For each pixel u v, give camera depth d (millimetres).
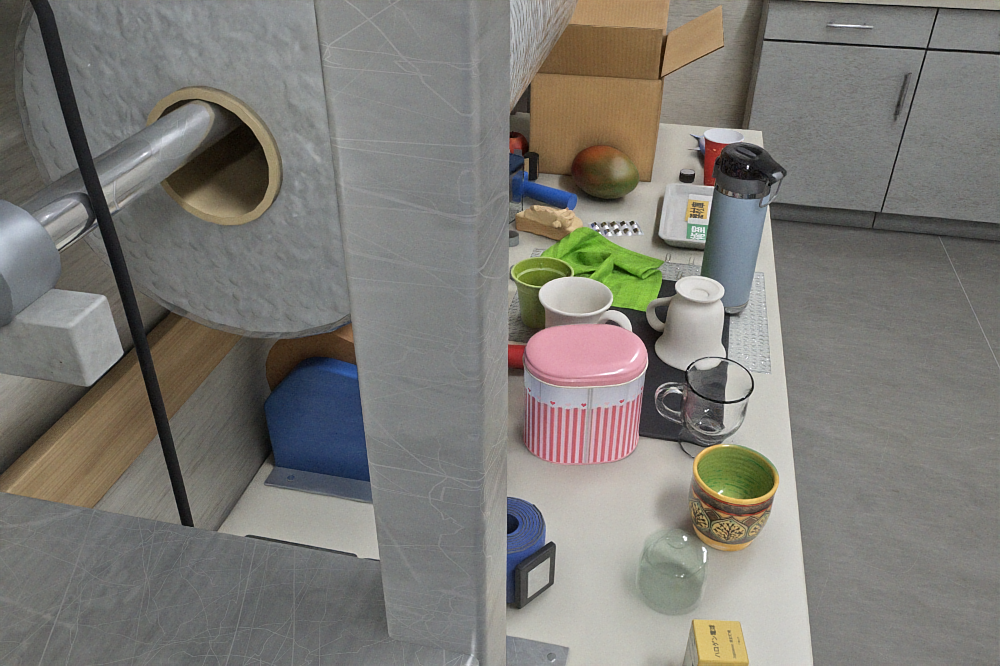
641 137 1680
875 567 1898
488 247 164
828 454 2216
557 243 1421
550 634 816
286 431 971
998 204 3101
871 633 1752
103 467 688
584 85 1646
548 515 948
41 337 316
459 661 226
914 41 2865
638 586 865
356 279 167
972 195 3104
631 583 868
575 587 863
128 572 251
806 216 3362
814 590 1844
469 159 147
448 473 191
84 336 319
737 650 701
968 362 2566
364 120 147
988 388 2457
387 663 225
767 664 789
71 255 657
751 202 1179
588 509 956
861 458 2203
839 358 2583
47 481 625
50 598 243
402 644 230
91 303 323
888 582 1863
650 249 1484
